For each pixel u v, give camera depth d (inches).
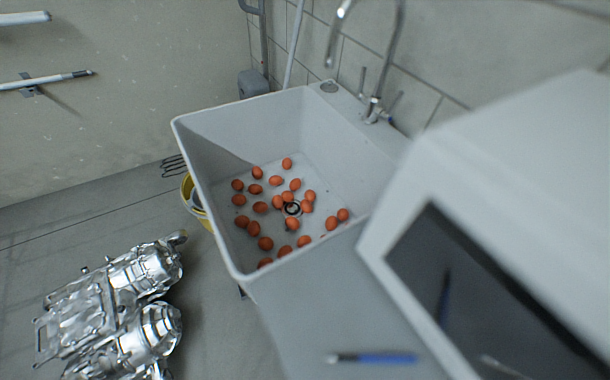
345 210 34.09
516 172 8.07
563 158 8.66
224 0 51.81
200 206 50.41
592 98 11.63
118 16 45.23
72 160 58.30
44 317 36.25
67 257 50.98
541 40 16.23
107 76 50.58
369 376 12.89
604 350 6.41
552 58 16.09
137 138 62.58
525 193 7.71
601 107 11.13
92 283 38.20
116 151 62.14
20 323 43.17
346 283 15.91
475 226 8.30
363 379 12.80
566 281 6.56
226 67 61.68
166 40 51.47
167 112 61.92
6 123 47.58
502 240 7.67
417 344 13.94
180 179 65.92
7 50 41.19
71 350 33.90
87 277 40.18
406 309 14.01
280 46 47.36
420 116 26.28
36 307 44.88
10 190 55.97
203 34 54.15
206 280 49.57
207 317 45.37
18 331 42.41
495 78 19.20
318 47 37.19
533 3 15.92
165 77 56.20
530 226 6.86
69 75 46.45
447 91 22.81
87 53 46.56
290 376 12.71
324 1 32.45
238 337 43.63
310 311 14.73
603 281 5.93
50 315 36.39
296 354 13.33
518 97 11.29
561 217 7.14
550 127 9.87
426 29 22.39
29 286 47.06
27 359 40.07
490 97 19.98
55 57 44.72
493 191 7.58
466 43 20.04
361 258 17.06
